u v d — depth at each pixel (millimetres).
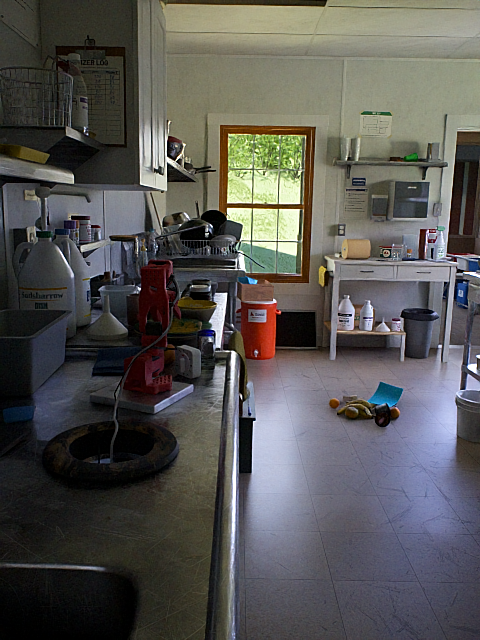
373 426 3419
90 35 1873
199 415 1089
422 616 1819
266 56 4948
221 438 951
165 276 1204
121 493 787
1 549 654
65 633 647
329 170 5130
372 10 3804
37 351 1194
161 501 768
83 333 1680
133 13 1862
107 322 1626
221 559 611
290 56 4947
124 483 816
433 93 5002
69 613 642
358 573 2029
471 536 2275
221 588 565
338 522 2359
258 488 2633
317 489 2634
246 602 1869
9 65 1625
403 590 1942
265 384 4199
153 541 676
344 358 4981
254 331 4829
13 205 1674
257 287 4832
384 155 5103
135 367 1148
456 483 2718
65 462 845
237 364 1405
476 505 2517
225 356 1492
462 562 2104
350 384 4238
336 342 5417
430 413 3658
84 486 805
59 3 1856
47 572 633
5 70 1447
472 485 2701
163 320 1214
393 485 2686
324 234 5238
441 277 4778
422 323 4944
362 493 2605
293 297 5350
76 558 640
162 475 843
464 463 2937
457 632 1753
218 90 5007
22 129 1493
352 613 1827
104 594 634
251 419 2696
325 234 5238
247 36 4429
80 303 1750
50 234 1570
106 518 724
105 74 1883
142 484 814
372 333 4880
